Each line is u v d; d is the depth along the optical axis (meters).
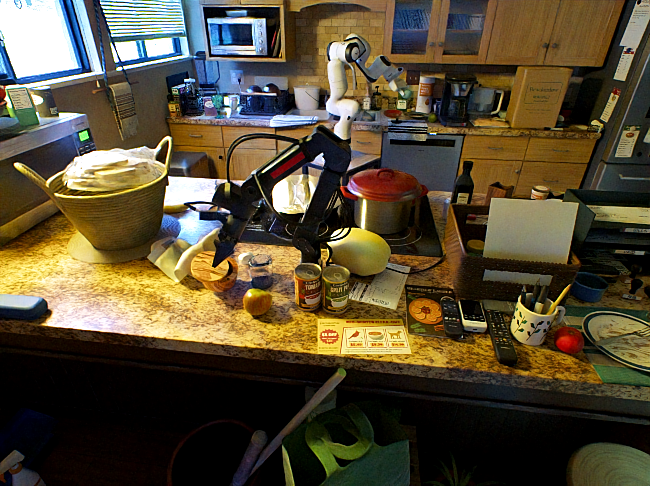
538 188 1.608
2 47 1.761
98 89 2.305
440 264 1.246
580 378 0.852
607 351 0.892
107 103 2.391
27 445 1.659
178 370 1.045
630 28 2.512
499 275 1.072
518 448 1.485
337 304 1.015
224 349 0.946
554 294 1.041
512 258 1.056
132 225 1.258
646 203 1.273
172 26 3.064
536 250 1.042
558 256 1.036
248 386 1.512
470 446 1.514
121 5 2.444
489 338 0.958
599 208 1.238
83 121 1.639
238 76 3.405
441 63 2.868
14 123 1.359
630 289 1.090
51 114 1.572
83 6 2.133
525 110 2.737
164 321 1.005
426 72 3.219
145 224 1.295
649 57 2.333
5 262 1.243
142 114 2.761
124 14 2.474
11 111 1.443
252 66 3.383
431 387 0.960
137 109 2.698
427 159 2.982
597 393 0.857
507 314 1.036
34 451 1.571
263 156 3.149
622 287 1.143
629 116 2.509
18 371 1.660
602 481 0.953
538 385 0.869
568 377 0.854
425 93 3.165
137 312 1.035
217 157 3.207
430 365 0.883
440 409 1.427
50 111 1.566
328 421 1.029
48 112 1.563
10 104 1.419
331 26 3.141
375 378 0.970
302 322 1.005
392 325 0.995
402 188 1.321
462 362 0.890
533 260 1.049
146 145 2.837
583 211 1.176
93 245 1.320
